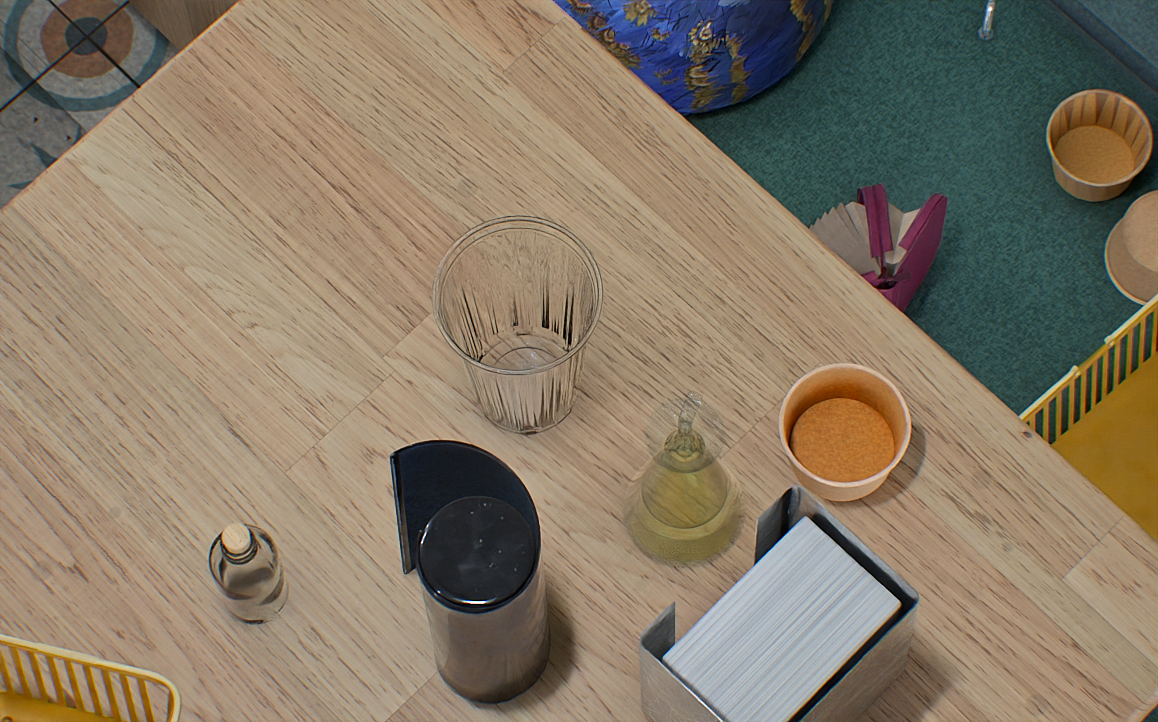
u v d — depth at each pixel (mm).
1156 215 2307
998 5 2413
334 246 2055
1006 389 2304
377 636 1962
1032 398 2301
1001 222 2350
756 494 1988
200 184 2073
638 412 2010
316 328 2035
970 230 2348
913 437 1999
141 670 1871
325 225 2060
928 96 2388
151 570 1981
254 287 2046
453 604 1794
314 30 2110
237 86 2097
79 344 2035
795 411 1987
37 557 1985
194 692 1952
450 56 2101
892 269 2314
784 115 2385
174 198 2070
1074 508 1980
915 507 1983
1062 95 2385
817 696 1839
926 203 2236
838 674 1842
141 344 2034
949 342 2318
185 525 1991
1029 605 1959
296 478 2000
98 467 2005
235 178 2073
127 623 1969
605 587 1970
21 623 1971
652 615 1962
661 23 2286
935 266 2339
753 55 2317
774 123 2383
